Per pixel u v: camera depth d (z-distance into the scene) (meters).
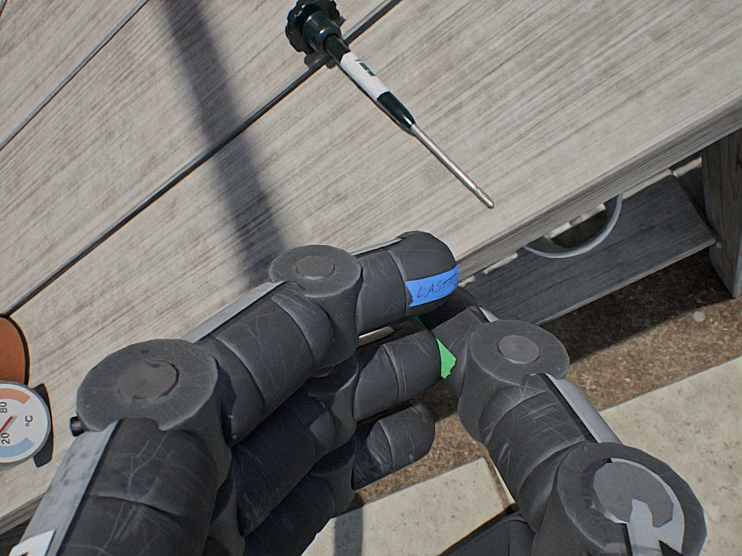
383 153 0.287
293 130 0.320
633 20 0.235
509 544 0.834
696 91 0.219
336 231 0.294
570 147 0.240
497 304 0.795
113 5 0.427
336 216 0.296
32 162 0.451
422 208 0.271
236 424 0.081
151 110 0.386
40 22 0.478
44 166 0.441
